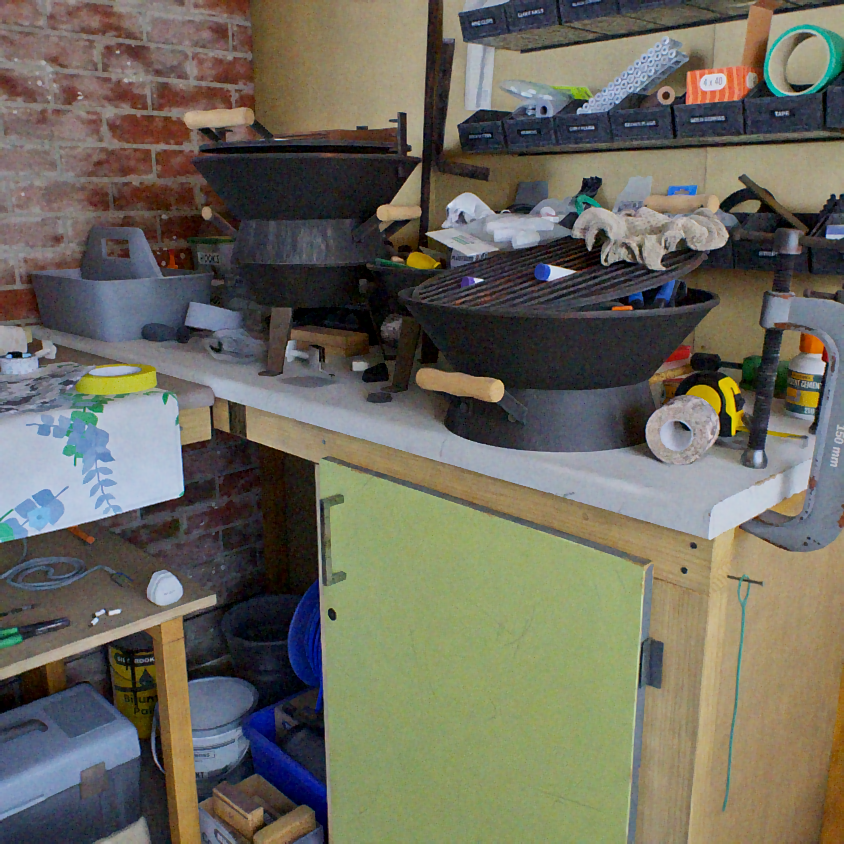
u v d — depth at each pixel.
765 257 1.153
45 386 1.280
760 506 0.823
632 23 1.318
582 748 0.914
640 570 0.822
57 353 1.641
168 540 2.230
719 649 0.829
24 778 1.315
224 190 1.297
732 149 1.318
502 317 0.848
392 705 1.146
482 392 0.868
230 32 2.108
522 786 0.991
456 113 1.705
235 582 2.397
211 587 2.345
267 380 1.293
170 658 1.389
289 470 2.350
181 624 1.393
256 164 1.219
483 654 1.001
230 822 1.510
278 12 2.050
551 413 0.918
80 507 1.208
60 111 1.864
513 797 1.006
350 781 1.252
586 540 0.881
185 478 2.232
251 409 1.308
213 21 2.070
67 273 1.904
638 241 0.906
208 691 1.896
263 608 2.240
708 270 1.381
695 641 0.814
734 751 1.056
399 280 1.197
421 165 1.798
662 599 0.833
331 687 1.245
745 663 1.032
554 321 0.836
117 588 1.448
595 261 0.992
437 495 1.019
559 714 0.930
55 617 1.347
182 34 2.022
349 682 1.210
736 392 0.970
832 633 1.231
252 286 1.349
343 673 1.216
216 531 2.327
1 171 1.803
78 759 1.370
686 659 0.825
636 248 0.900
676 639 0.829
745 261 1.177
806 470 0.886
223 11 2.082
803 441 0.917
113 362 1.543
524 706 0.967
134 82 1.967
